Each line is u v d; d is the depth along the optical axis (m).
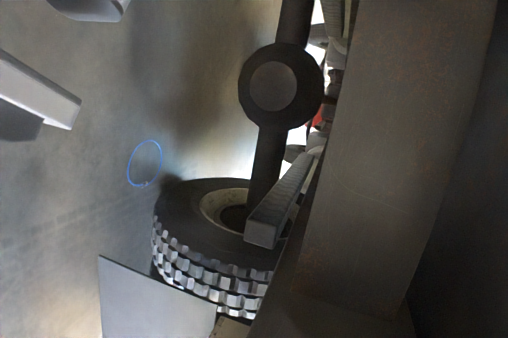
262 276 1.006
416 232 0.403
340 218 0.432
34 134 0.053
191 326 0.800
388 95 0.377
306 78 1.137
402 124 0.379
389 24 0.357
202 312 0.775
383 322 0.441
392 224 0.411
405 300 0.505
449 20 0.334
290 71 1.107
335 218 0.435
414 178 0.389
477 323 0.293
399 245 0.415
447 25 0.336
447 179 0.376
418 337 0.433
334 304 0.466
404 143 0.384
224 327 0.779
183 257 1.082
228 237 1.134
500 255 0.291
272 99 1.151
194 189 1.563
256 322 0.404
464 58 0.339
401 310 0.475
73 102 0.056
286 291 0.483
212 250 1.051
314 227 0.447
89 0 0.058
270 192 1.074
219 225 1.258
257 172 1.382
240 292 1.022
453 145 0.365
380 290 0.438
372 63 0.374
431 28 0.343
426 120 0.369
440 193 0.383
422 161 0.381
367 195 0.413
